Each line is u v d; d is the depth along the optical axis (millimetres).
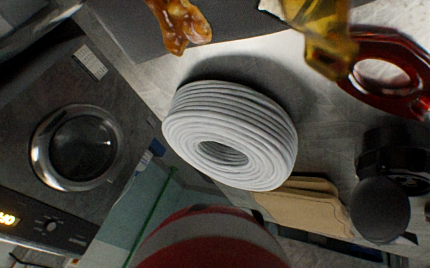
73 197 1307
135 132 1678
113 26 231
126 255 2810
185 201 3599
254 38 188
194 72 247
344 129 237
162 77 274
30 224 1127
